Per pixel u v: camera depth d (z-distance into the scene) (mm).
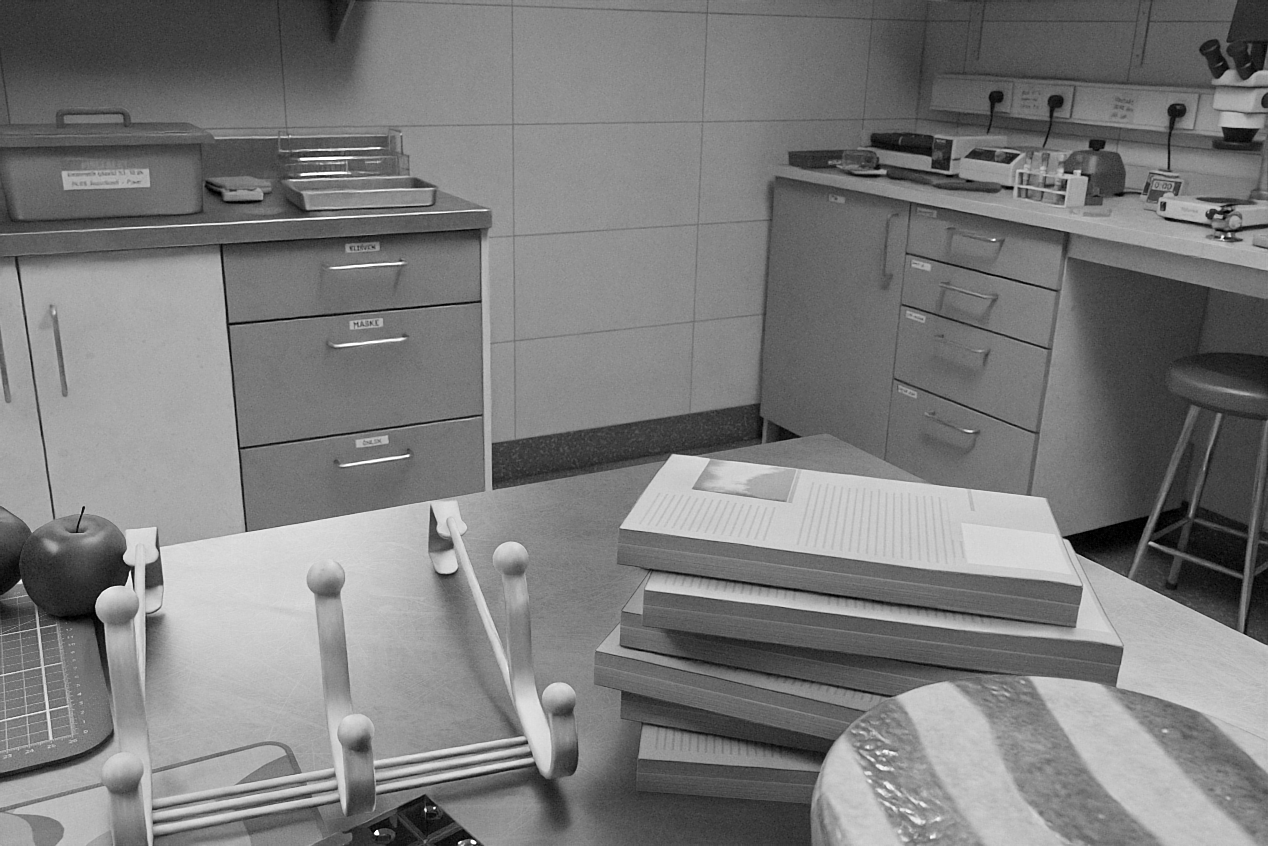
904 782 386
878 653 529
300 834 526
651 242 3392
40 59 2520
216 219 2205
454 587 769
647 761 560
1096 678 512
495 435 3331
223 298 2232
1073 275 2588
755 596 542
